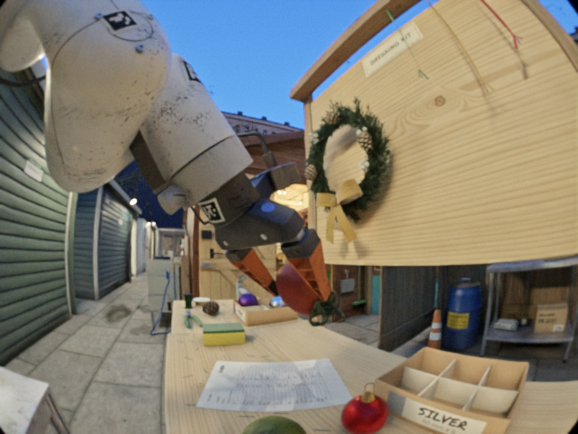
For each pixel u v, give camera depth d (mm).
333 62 586
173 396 239
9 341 460
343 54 547
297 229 172
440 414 136
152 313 2363
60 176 94
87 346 1321
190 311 716
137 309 2979
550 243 149
